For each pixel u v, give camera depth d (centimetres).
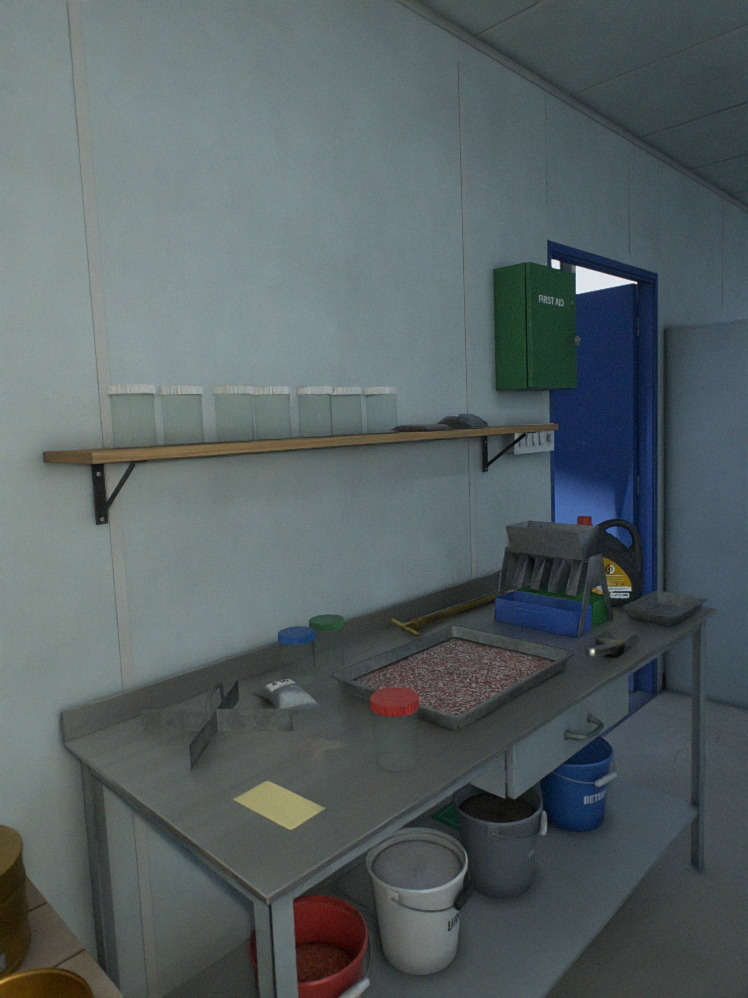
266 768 117.9
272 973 90.3
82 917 136.5
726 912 190.9
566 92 252.9
